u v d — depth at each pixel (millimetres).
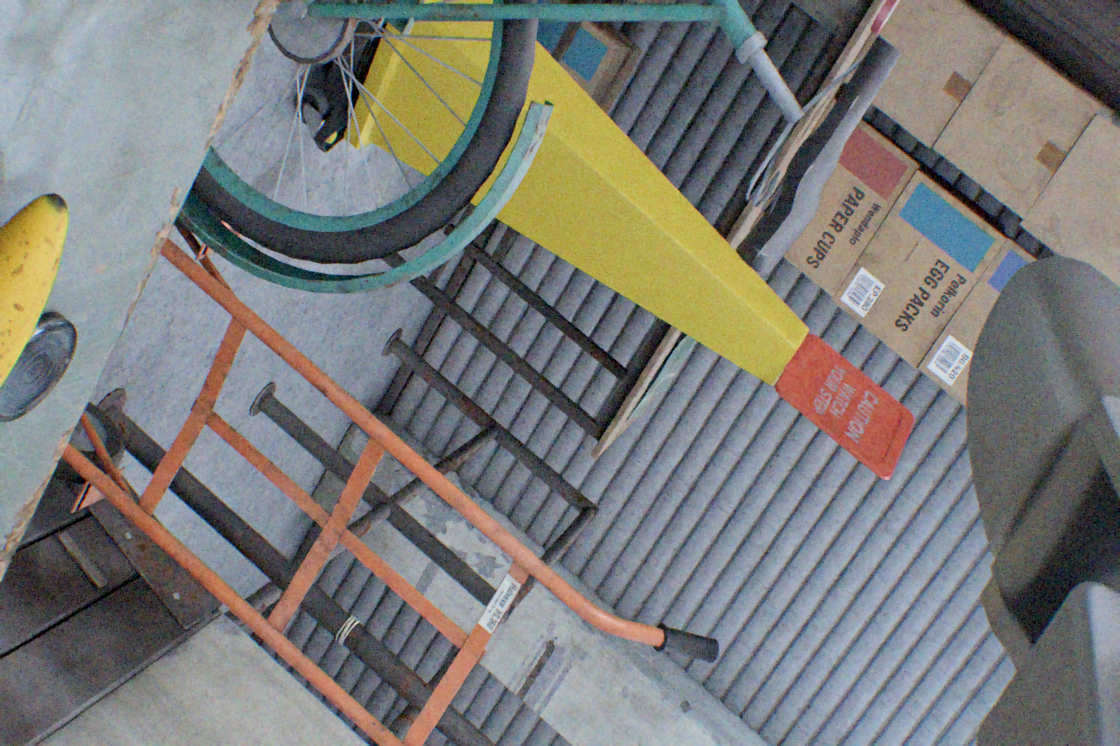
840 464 4177
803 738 4355
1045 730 111
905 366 4072
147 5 479
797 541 4259
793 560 4274
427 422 4562
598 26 3507
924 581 4164
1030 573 137
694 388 4277
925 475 4107
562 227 2535
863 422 2492
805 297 4126
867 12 3085
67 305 554
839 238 3453
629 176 2518
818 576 4254
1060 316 142
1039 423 135
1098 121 3175
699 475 4328
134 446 2634
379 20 1793
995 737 121
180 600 2433
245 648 2535
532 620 4323
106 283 572
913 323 3435
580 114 2563
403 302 4118
